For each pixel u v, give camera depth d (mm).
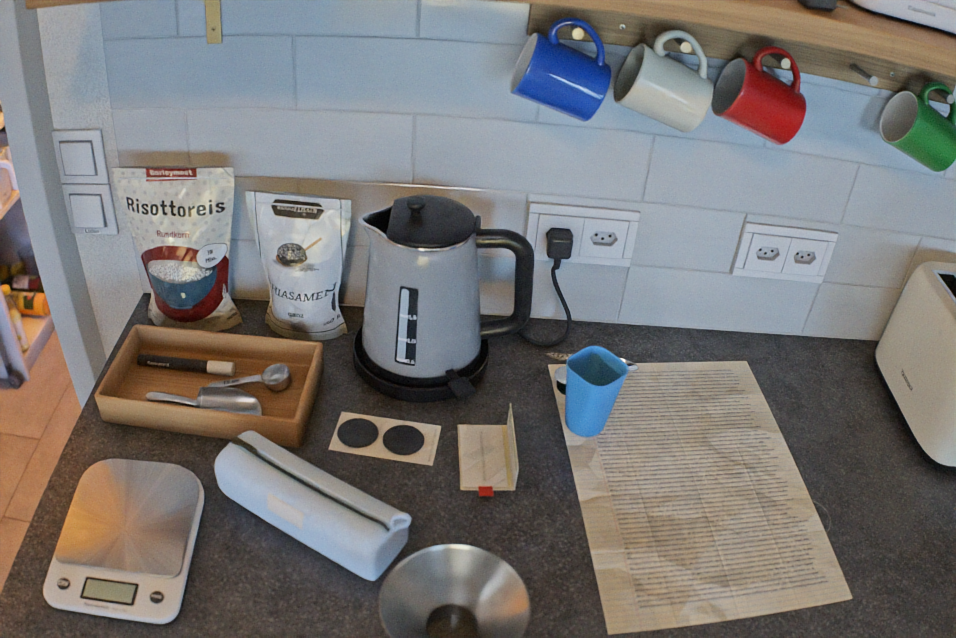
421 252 910
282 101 966
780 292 1123
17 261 2535
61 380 2263
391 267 932
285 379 987
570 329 1121
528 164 1014
